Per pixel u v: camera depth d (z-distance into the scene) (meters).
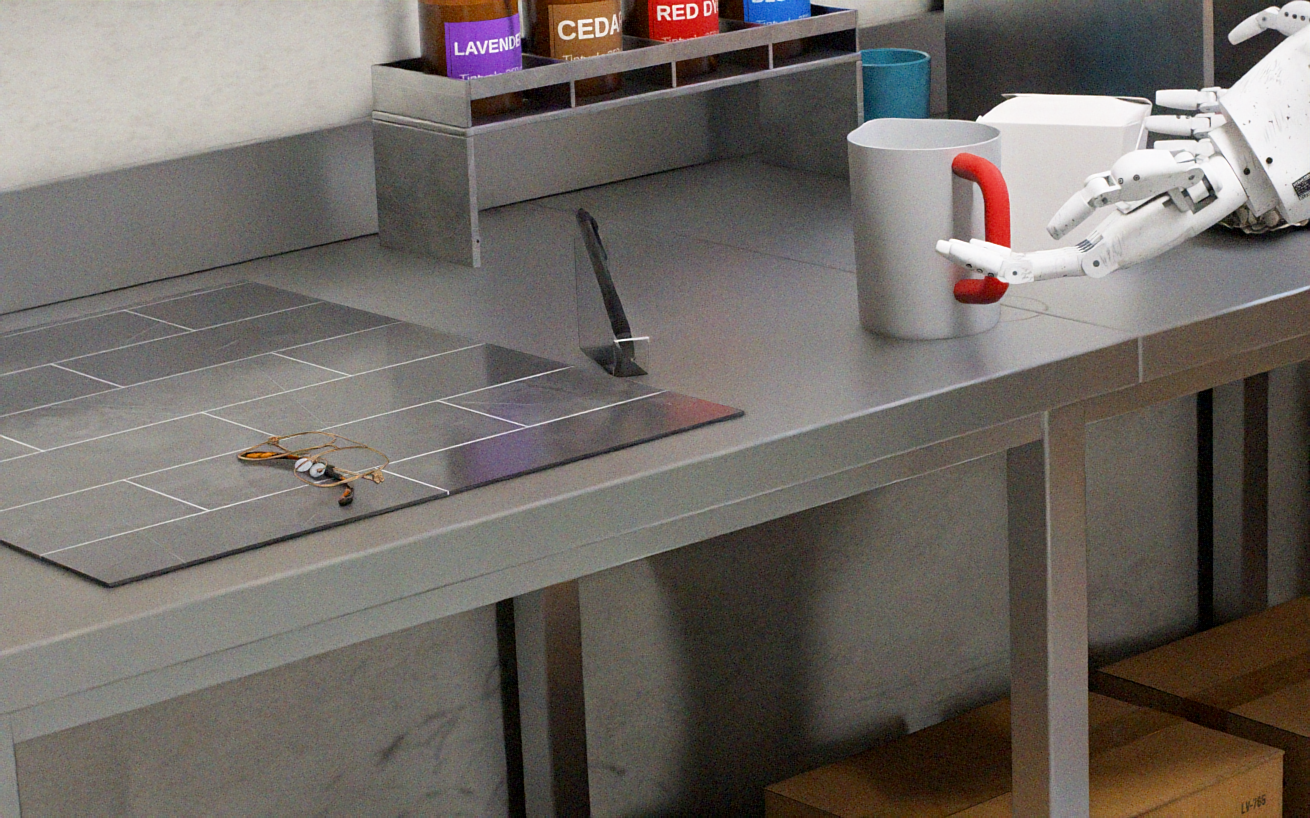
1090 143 2.562
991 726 2.997
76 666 1.893
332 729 2.880
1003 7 3.041
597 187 2.935
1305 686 3.053
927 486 3.278
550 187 2.907
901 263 2.395
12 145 2.595
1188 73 2.895
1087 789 2.522
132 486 2.140
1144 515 3.484
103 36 2.629
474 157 2.654
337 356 2.422
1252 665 3.112
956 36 3.092
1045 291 2.526
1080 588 2.480
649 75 2.786
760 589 3.163
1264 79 1.972
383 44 2.796
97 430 2.266
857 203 2.412
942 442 2.372
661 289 2.580
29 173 2.608
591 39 2.737
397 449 2.193
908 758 2.936
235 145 2.703
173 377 2.387
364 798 2.913
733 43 2.800
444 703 2.951
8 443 2.245
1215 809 2.864
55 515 2.088
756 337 2.434
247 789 2.834
